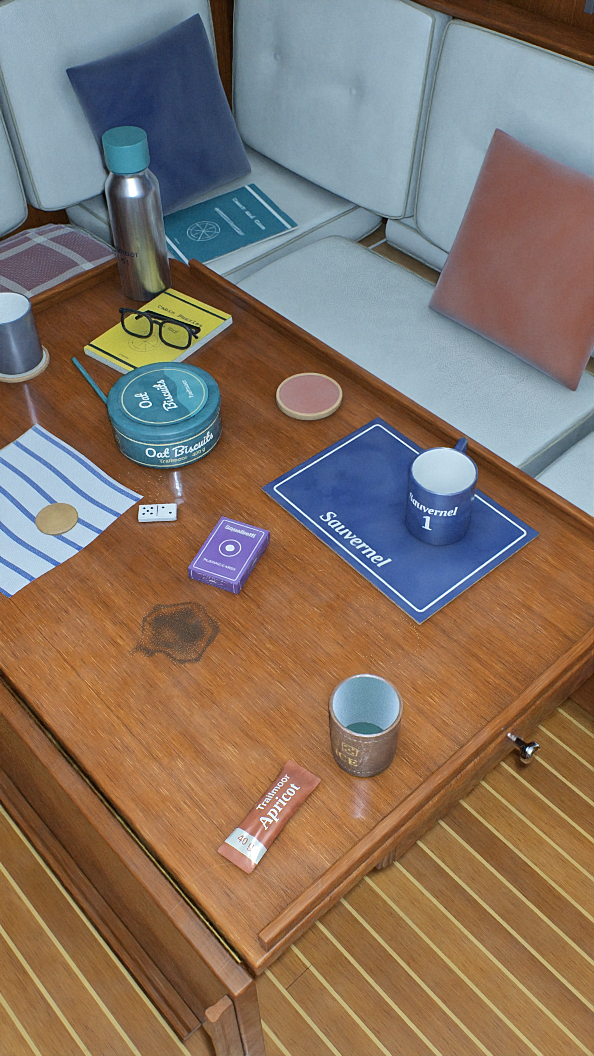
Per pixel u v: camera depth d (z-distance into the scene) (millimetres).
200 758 1024
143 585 1181
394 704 983
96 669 1101
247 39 2253
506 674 1086
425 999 1540
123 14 2100
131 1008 1540
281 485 1282
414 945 1596
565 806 1752
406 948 1593
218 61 2507
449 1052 1489
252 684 1083
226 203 2262
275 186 2318
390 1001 1539
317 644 1118
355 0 1972
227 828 971
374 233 2402
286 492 1273
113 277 1619
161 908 948
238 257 2138
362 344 1909
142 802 992
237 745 1033
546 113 1754
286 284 2055
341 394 1391
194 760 1022
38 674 1098
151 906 985
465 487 1209
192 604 1160
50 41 2030
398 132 2050
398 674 1089
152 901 962
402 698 1068
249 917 912
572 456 1695
